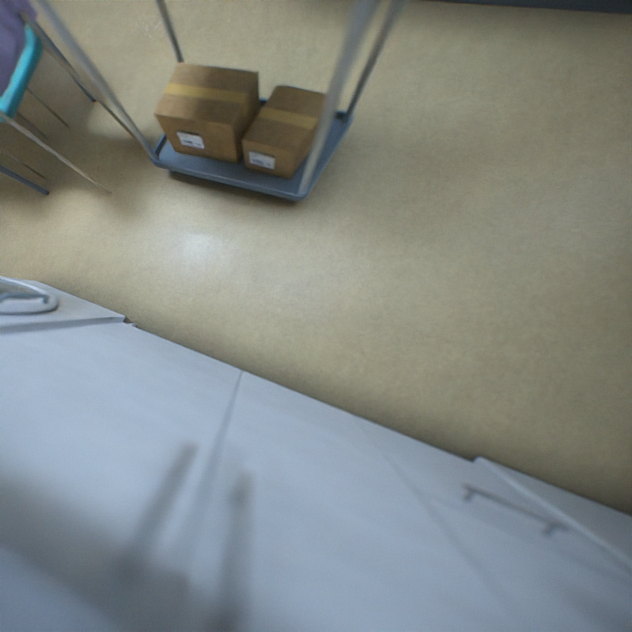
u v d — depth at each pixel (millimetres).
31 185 1138
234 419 523
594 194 791
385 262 910
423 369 876
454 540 380
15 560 168
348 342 928
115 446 337
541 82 828
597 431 774
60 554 203
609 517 652
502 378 828
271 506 326
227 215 1038
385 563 298
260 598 219
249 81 720
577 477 781
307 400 811
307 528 310
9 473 254
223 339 1026
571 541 493
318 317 952
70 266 1190
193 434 423
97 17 1198
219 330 1031
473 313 850
